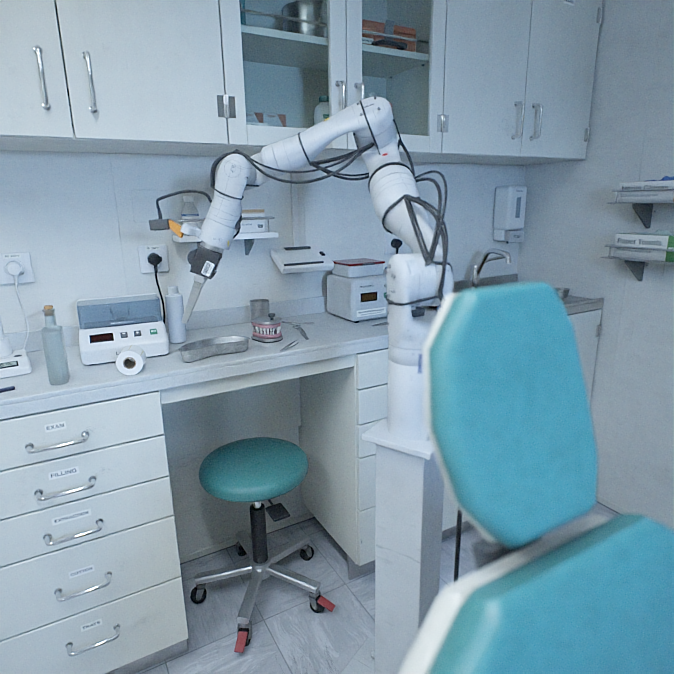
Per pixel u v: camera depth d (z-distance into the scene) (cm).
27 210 136.8
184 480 177.4
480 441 39.7
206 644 149.6
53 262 142.6
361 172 185.1
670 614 41.9
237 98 127.9
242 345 137.9
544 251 222.7
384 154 106.1
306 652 146.4
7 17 102.1
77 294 147.5
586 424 45.6
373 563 177.9
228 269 168.4
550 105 182.5
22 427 106.9
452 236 213.5
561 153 190.9
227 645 149.1
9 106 105.5
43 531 113.8
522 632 34.9
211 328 166.3
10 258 136.3
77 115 111.8
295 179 171.2
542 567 39.3
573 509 42.4
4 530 109.7
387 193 93.0
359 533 162.7
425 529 93.4
